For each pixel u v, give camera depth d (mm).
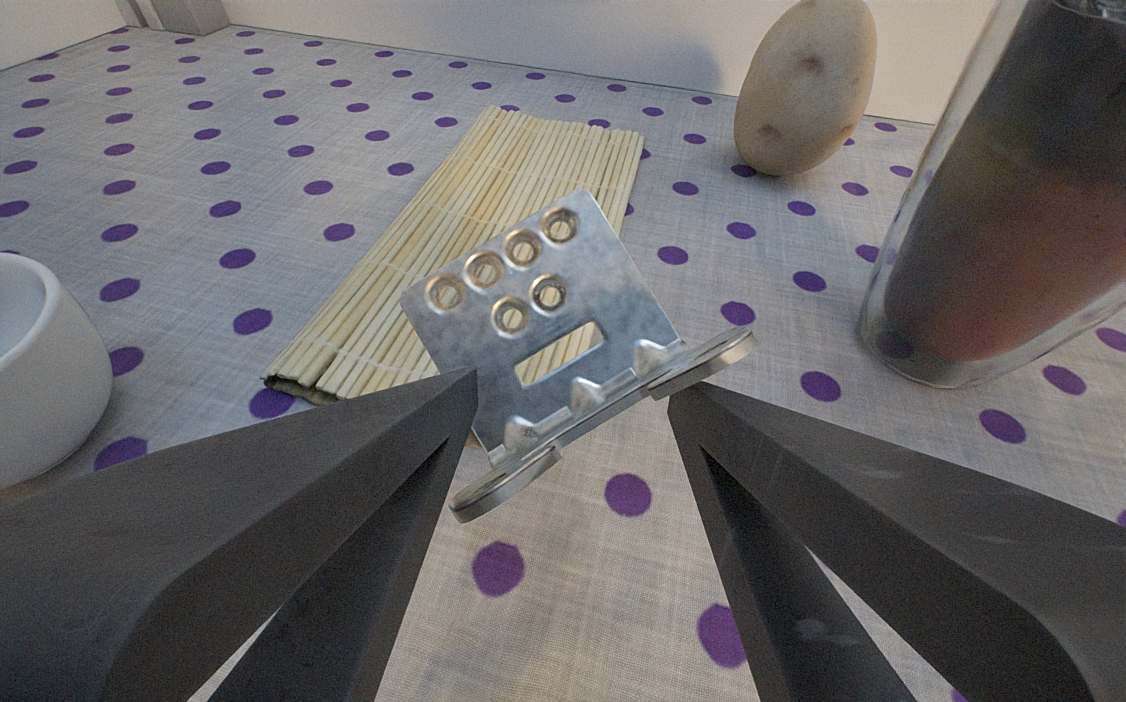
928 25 335
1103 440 191
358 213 270
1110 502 173
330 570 69
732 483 82
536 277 117
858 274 252
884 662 63
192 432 177
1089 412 199
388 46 440
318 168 299
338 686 59
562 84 399
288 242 251
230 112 343
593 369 116
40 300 166
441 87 386
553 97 382
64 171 286
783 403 196
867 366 211
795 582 70
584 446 180
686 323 224
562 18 388
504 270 117
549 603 145
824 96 258
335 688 59
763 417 72
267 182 287
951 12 327
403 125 341
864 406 197
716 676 134
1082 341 226
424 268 229
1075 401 203
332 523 50
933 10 329
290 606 65
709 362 80
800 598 68
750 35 365
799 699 59
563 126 326
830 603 68
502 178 285
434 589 146
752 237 270
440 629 139
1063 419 196
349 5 422
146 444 173
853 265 257
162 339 205
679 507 166
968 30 331
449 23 412
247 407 185
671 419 104
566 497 166
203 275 232
